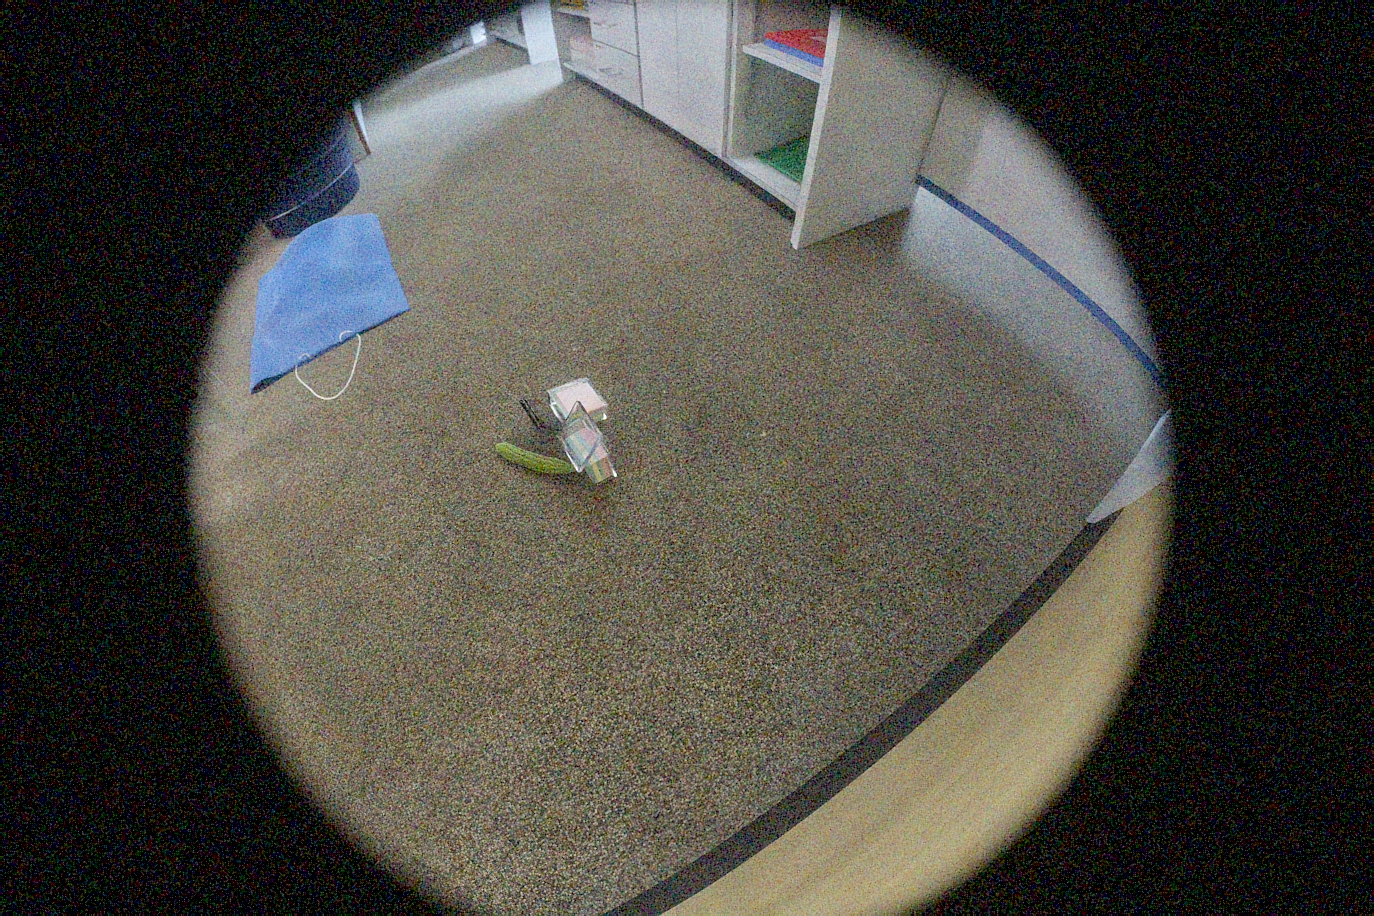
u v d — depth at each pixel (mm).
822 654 735
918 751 512
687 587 795
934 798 385
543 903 565
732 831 615
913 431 939
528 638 758
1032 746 343
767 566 809
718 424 958
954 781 389
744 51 1015
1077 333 1083
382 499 892
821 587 789
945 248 1246
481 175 1512
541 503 880
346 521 869
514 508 876
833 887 346
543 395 1007
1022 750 350
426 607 785
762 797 637
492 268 1234
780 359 1041
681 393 1000
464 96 1974
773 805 631
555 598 791
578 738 683
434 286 1210
